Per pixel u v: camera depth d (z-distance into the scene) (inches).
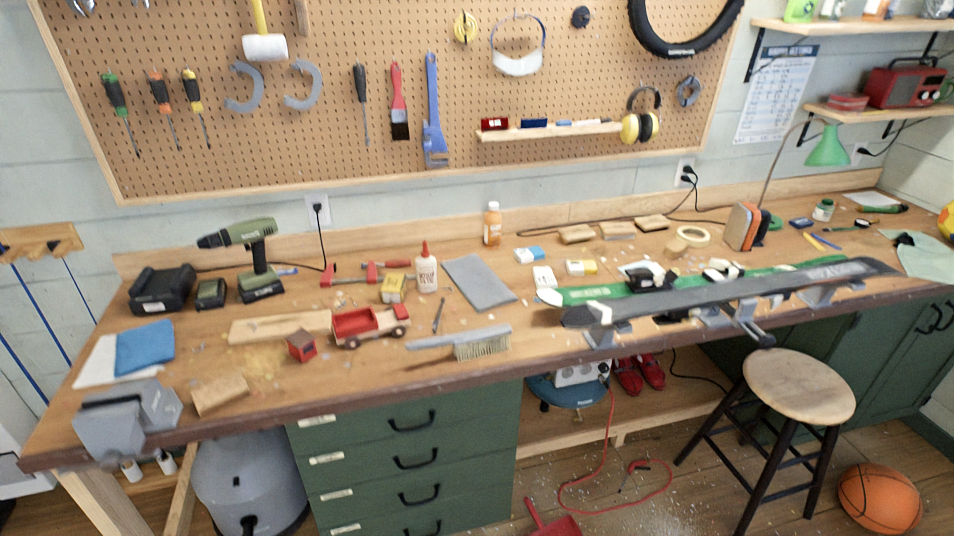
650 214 75.33
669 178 73.54
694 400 80.37
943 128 74.67
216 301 53.94
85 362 47.36
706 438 71.43
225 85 50.36
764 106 70.70
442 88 56.37
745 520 65.21
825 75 70.79
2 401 61.25
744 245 65.65
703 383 83.56
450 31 53.25
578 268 60.75
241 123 52.74
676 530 69.29
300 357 46.98
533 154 64.17
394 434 49.98
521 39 55.71
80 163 51.59
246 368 46.91
